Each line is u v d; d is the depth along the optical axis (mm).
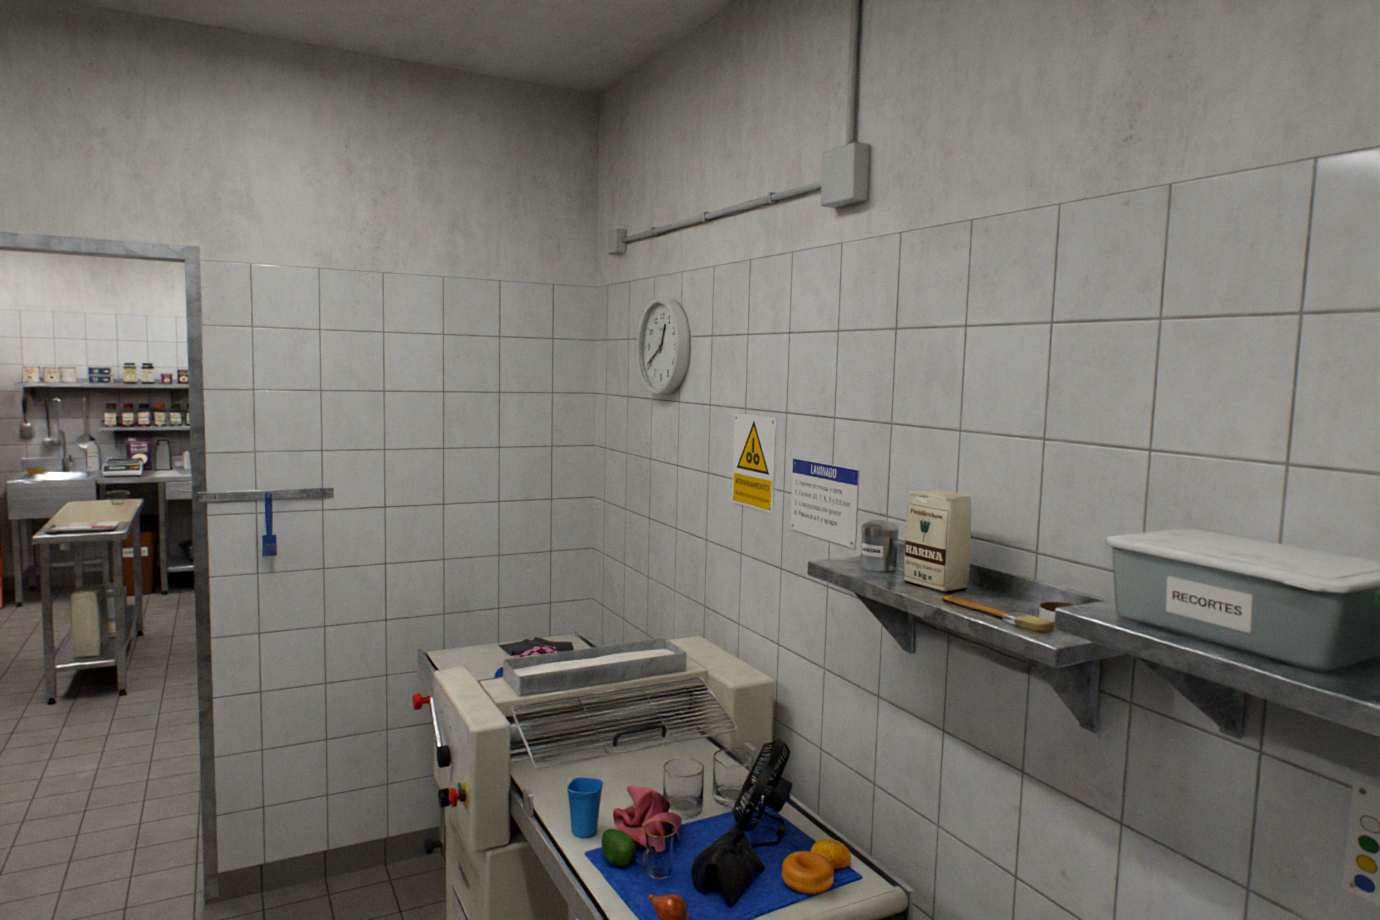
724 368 2522
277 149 2823
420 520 3146
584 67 2996
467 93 3074
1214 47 1266
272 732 2990
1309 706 919
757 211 2348
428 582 3181
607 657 2282
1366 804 1115
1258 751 1235
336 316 2952
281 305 2873
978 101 1659
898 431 1878
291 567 2965
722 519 2553
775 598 2315
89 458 6797
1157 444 1358
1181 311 1319
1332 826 1154
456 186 3088
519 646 2925
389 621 3131
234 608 2898
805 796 2216
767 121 2295
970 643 1710
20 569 6278
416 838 3254
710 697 2272
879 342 1925
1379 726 864
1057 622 1196
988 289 1649
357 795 3140
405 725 3194
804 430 2182
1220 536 1184
